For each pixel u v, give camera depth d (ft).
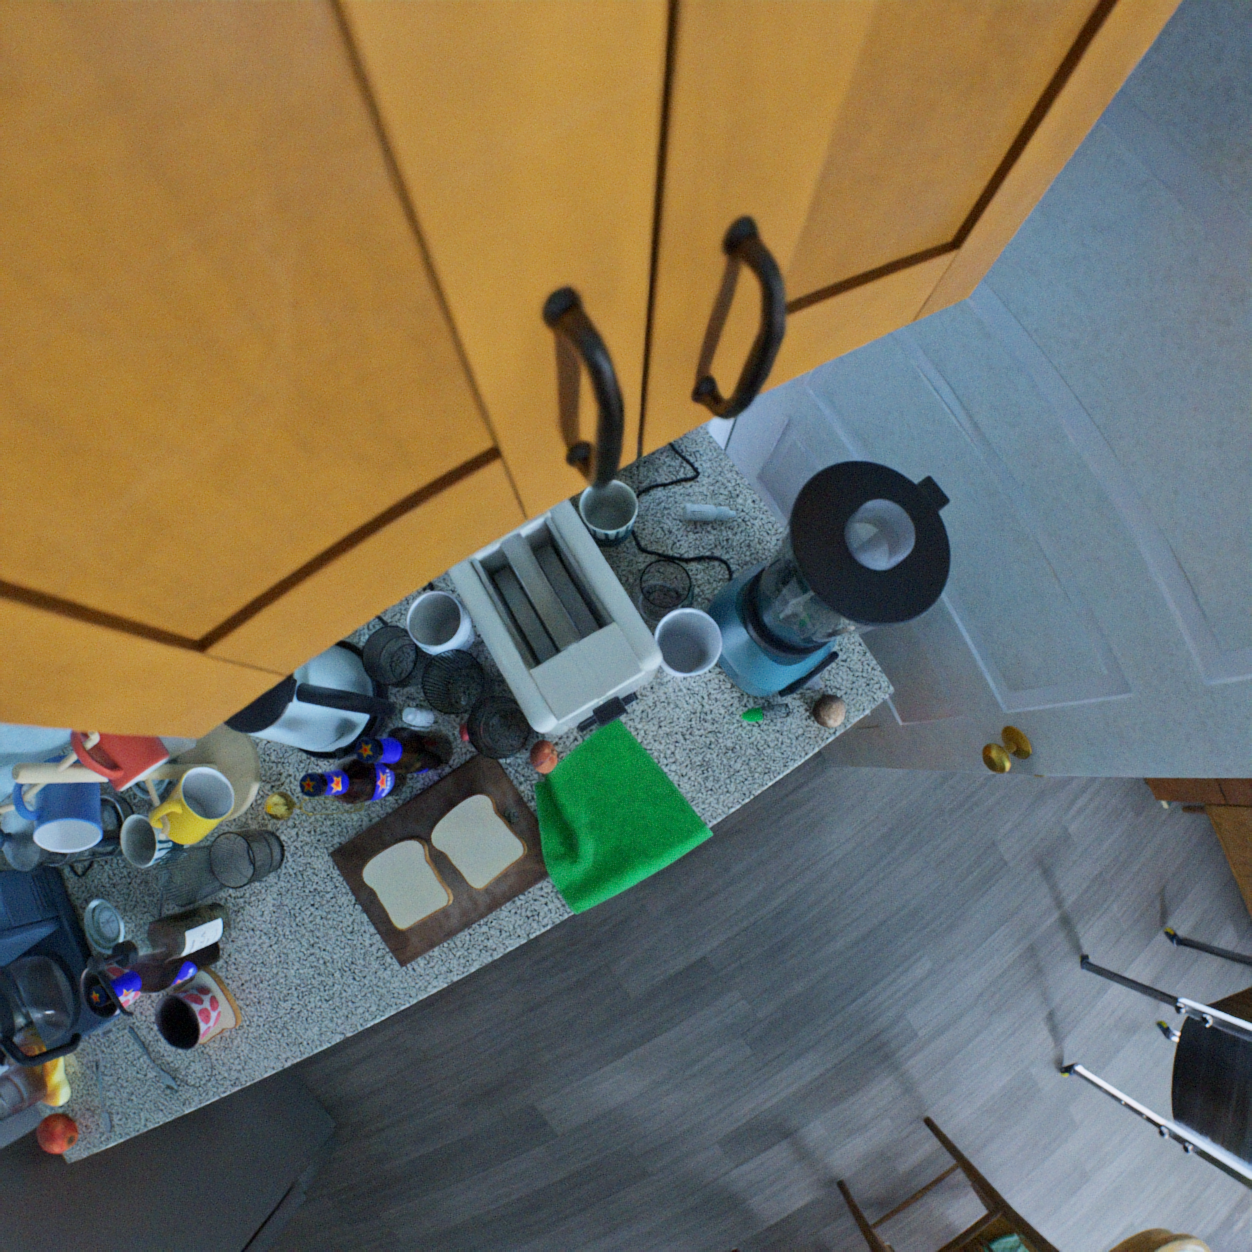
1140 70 0.724
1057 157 0.676
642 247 0.504
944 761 3.257
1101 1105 4.613
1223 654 1.284
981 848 5.311
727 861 5.262
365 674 2.422
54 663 0.463
